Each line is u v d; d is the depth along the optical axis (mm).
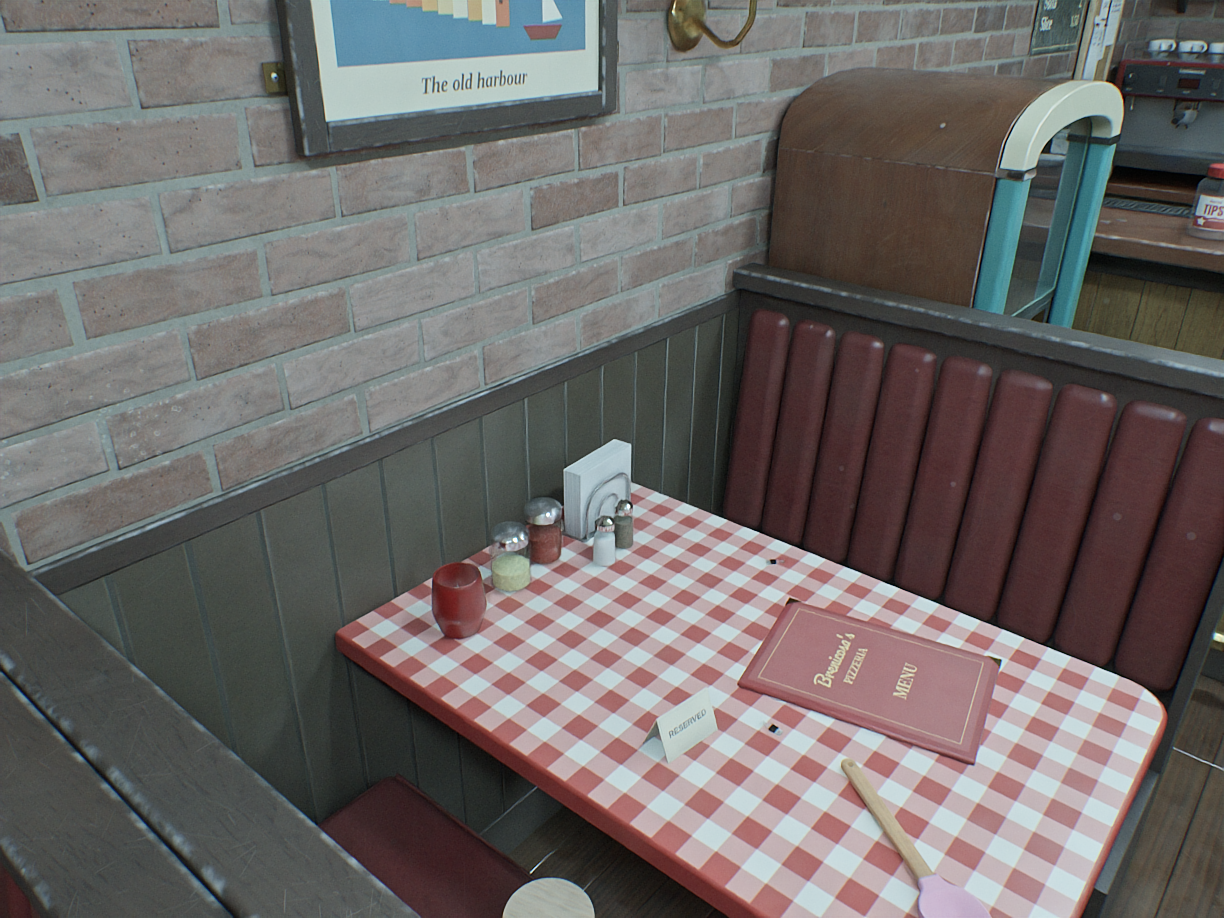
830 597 1478
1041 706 1259
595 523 1520
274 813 671
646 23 1522
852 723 1223
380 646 1362
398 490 1410
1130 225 2223
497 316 1463
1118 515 1603
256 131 1075
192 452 1138
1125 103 3654
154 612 1159
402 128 1192
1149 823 2036
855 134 1799
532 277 1497
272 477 1230
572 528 1620
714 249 1870
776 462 2018
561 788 1138
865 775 1148
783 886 1006
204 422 1134
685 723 1181
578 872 1914
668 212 1718
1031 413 1657
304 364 1218
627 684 1293
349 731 1483
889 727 1211
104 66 937
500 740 1198
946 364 1737
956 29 2424
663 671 1317
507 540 1435
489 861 1376
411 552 1471
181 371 1094
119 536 1096
